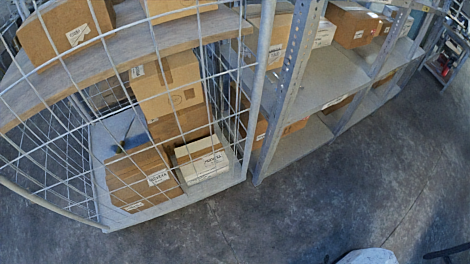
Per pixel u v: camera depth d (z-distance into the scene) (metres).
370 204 1.019
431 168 1.125
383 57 0.691
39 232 0.783
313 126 1.242
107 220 0.782
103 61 0.301
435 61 1.954
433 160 1.170
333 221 0.979
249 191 1.109
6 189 0.892
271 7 0.313
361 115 1.308
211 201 1.069
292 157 1.110
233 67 0.796
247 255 0.887
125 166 0.762
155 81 0.677
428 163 1.158
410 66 2.050
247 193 1.101
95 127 1.113
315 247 0.895
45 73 0.295
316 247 0.895
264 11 0.323
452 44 3.008
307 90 0.728
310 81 0.760
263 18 0.335
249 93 0.738
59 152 1.187
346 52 0.921
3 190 0.876
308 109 0.672
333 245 0.891
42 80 0.281
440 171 1.095
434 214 0.882
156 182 0.727
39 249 0.707
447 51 2.916
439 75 1.713
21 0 0.387
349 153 1.252
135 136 1.085
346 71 0.818
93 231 0.887
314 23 0.357
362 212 0.994
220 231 0.966
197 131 0.969
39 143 1.216
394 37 0.597
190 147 0.920
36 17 0.221
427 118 1.469
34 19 0.218
